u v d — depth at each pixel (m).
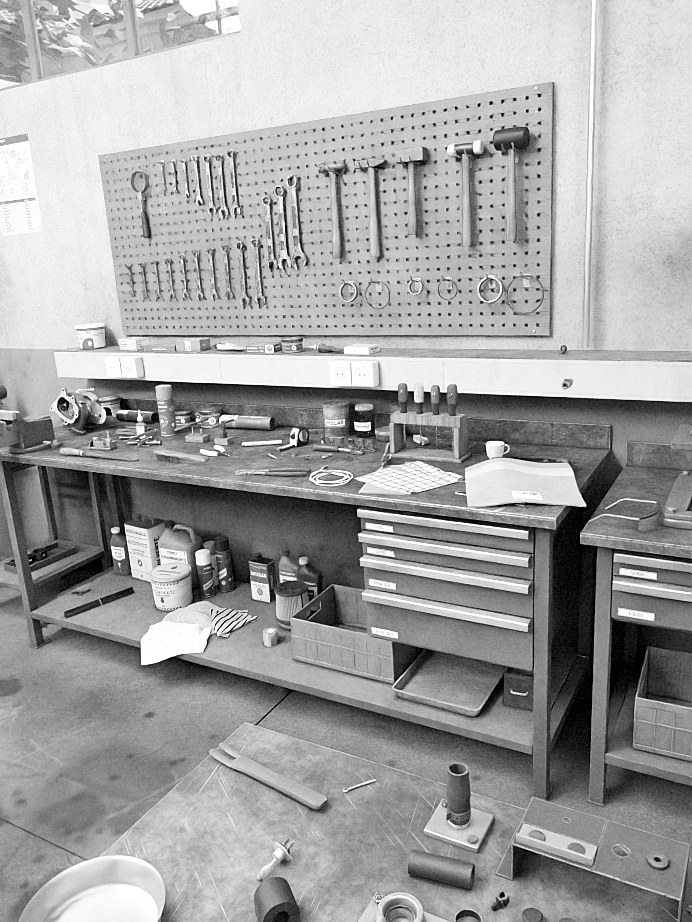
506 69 2.325
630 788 2.232
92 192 3.275
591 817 0.852
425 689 2.482
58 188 3.366
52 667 3.112
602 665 2.055
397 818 0.937
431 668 2.602
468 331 2.587
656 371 2.175
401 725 2.592
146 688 2.915
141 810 2.270
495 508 1.991
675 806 2.151
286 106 2.719
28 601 3.216
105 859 0.858
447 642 2.223
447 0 2.356
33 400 3.835
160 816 0.966
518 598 2.071
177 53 2.882
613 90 2.198
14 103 3.360
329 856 0.886
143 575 3.463
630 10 2.125
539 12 2.239
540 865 0.854
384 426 2.806
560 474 2.137
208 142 2.896
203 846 0.913
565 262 2.391
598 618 2.025
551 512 1.937
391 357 2.581
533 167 2.343
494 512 1.971
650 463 2.413
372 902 0.810
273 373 2.839
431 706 2.392
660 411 2.370
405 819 0.935
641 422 2.407
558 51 2.241
